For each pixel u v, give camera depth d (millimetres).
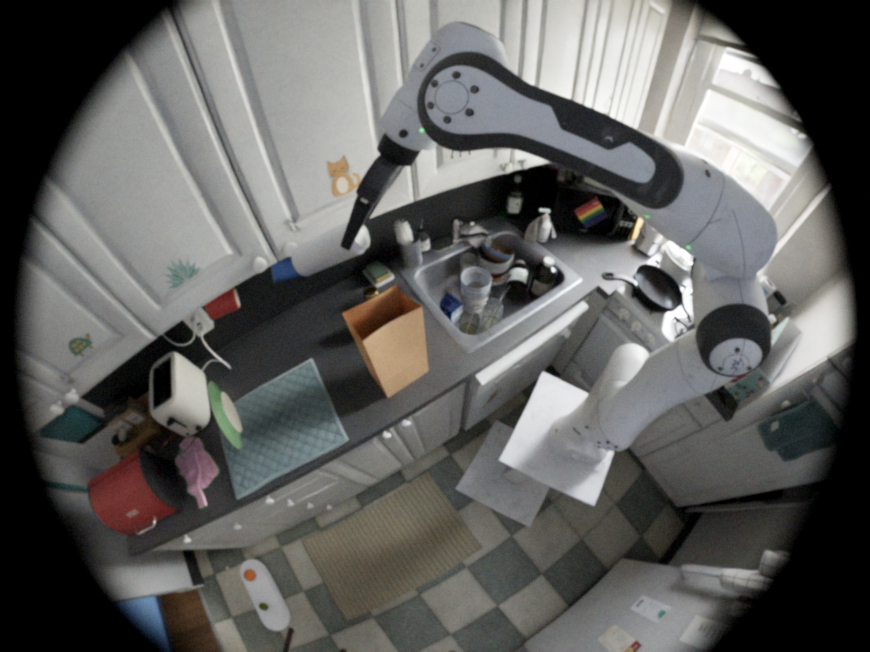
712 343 230
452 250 1246
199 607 944
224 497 675
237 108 329
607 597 836
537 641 827
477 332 1163
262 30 252
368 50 374
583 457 732
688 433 993
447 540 1326
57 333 300
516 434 827
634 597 707
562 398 883
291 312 1090
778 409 550
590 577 1111
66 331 315
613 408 472
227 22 217
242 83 305
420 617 1064
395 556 1276
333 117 446
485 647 937
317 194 553
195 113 288
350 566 1234
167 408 652
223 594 1031
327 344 996
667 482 1209
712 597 424
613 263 1192
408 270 1184
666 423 1111
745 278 215
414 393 883
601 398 521
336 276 1135
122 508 496
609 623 662
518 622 1012
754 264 180
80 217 248
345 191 587
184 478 691
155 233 372
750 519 725
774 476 582
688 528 1107
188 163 343
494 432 1670
